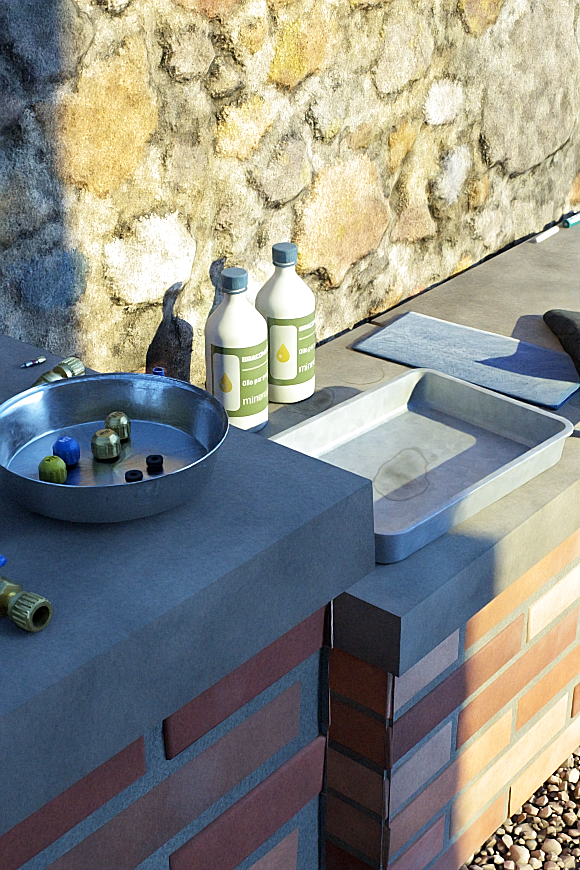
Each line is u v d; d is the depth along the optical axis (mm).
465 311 1914
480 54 1947
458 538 1386
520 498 1456
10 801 675
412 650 1304
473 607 1381
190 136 1531
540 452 1459
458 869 1629
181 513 815
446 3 1846
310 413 1636
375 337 1819
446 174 1965
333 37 1674
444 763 1491
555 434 1529
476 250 2105
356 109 1757
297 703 913
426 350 1781
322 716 947
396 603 1285
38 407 874
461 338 1816
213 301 1650
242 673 844
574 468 1514
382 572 1331
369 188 1822
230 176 1603
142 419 895
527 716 1647
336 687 1393
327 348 1804
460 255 2069
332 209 1765
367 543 872
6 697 663
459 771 1533
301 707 921
